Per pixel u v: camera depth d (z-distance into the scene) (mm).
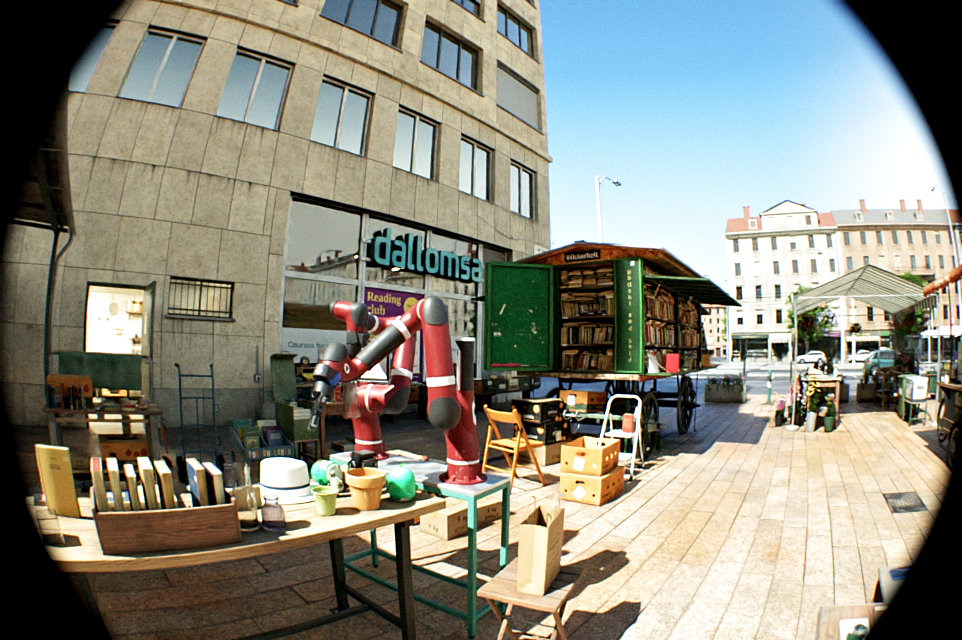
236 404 6495
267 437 4073
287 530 1168
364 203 8587
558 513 1578
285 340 7524
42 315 3776
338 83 8044
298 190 7423
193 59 5503
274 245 7099
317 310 11936
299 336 7751
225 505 997
